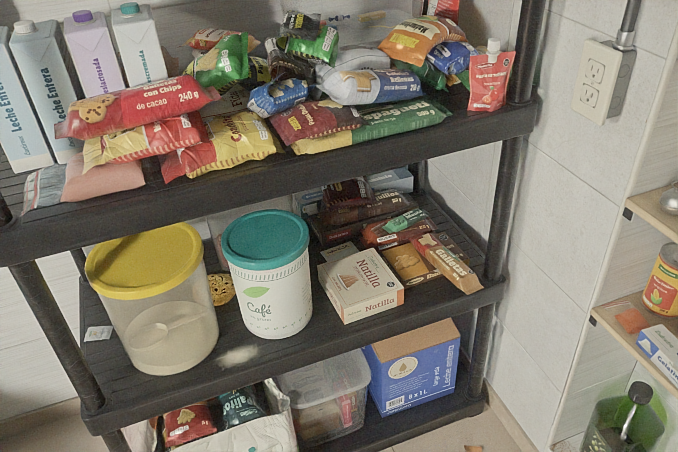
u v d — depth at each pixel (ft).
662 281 3.240
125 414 3.470
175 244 3.429
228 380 3.648
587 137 3.124
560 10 3.066
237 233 3.588
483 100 3.174
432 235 4.288
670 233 2.735
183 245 3.416
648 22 2.565
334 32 3.052
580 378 3.951
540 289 3.949
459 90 3.461
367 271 4.057
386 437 4.744
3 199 2.544
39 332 4.719
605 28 2.807
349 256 4.200
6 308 4.479
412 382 4.755
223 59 2.863
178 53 3.846
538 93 3.418
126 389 3.548
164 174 2.764
